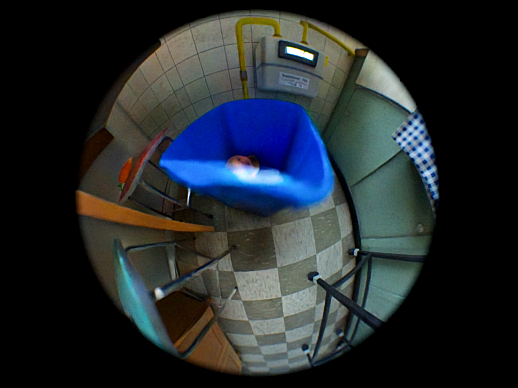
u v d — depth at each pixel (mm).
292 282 301
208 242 416
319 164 85
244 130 366
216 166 72
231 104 235
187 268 328
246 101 220
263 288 299
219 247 407
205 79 125
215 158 318
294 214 461
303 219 446
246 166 348
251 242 418
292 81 127
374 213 182
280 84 147
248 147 470
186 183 70
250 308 225
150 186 124
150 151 103
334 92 154
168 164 86
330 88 143
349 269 241
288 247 395
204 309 128
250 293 284
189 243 406
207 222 462
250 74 153
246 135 394
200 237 426
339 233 379
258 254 391
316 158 95
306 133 132
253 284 314
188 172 73
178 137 132
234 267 361
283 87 158
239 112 274
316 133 95
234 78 162
